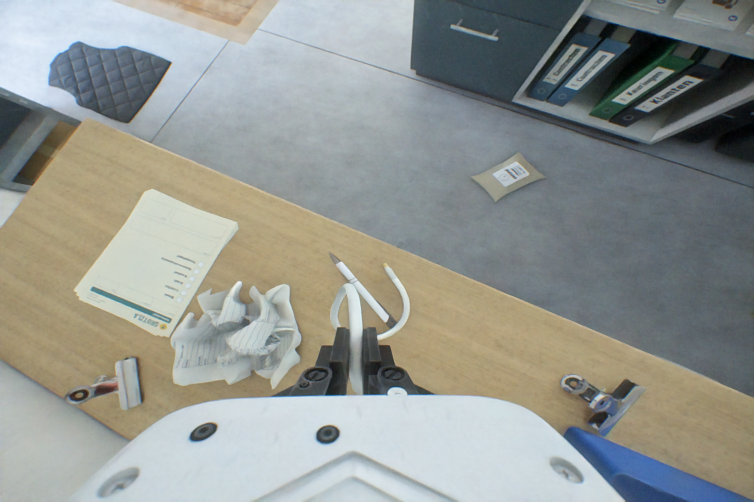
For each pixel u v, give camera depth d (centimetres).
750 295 102.8
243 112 135.7
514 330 28.1
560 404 26.9
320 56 134.1
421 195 121.1
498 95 110.7
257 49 138.6
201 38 143.2
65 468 27.1
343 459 5.0
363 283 30.4
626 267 108.7
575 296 109.7
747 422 25.0
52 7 157.1
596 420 26.3
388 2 132.9
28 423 29.5
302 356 30.3
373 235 121.7
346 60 132.2
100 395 30.1
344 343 12.2
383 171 124.3
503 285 113.3
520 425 6.0
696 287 105.1
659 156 111.5
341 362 10.4
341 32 134.1
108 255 34.2
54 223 35.9
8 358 34.5
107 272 33.9
